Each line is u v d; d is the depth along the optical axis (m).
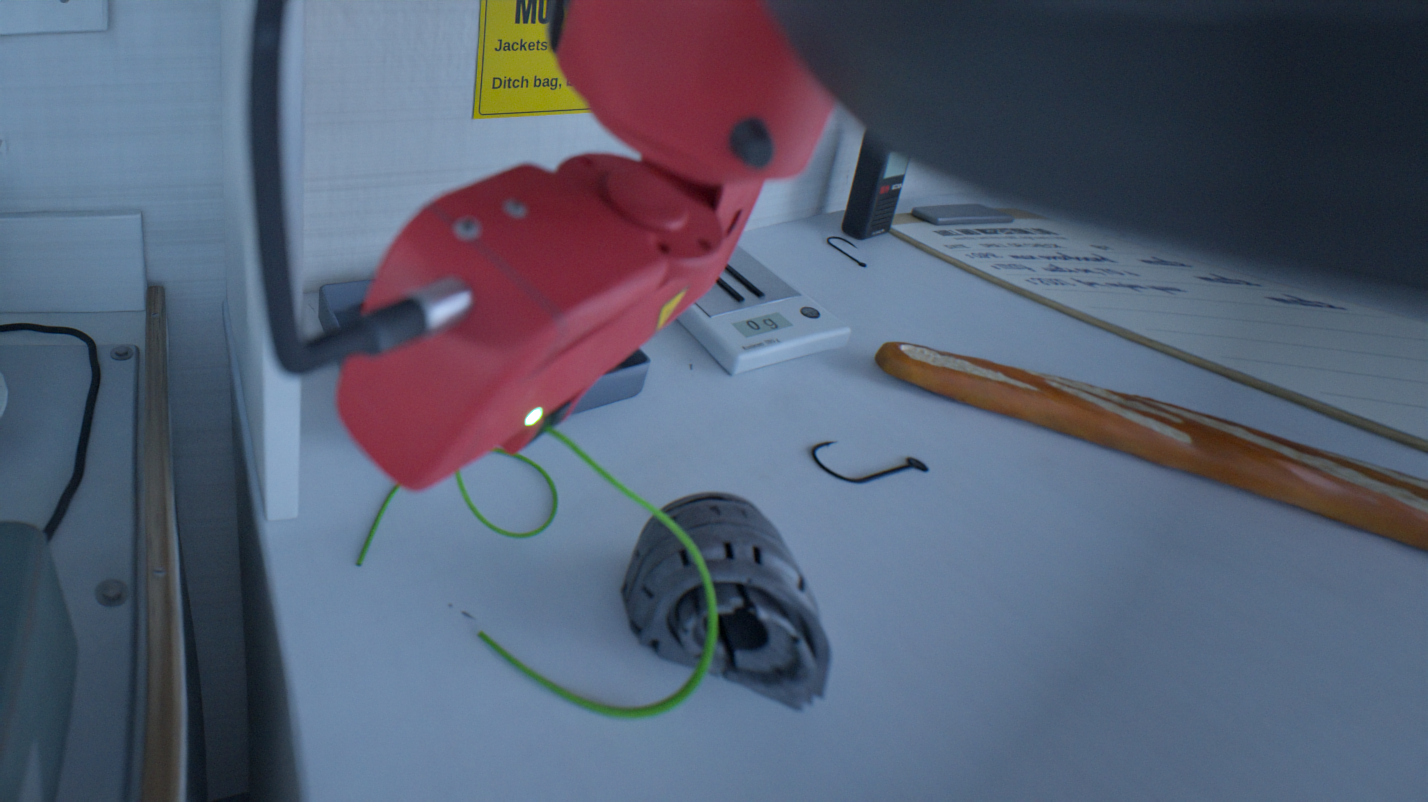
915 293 0.528
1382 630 0.327
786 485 0.343
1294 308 0.546
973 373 0.401
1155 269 0.581
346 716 0.242
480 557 0.324
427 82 0.572
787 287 0.520
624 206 0.206
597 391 0.430
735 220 0.252
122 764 0.220
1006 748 0.252
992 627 0.285
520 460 0.397
